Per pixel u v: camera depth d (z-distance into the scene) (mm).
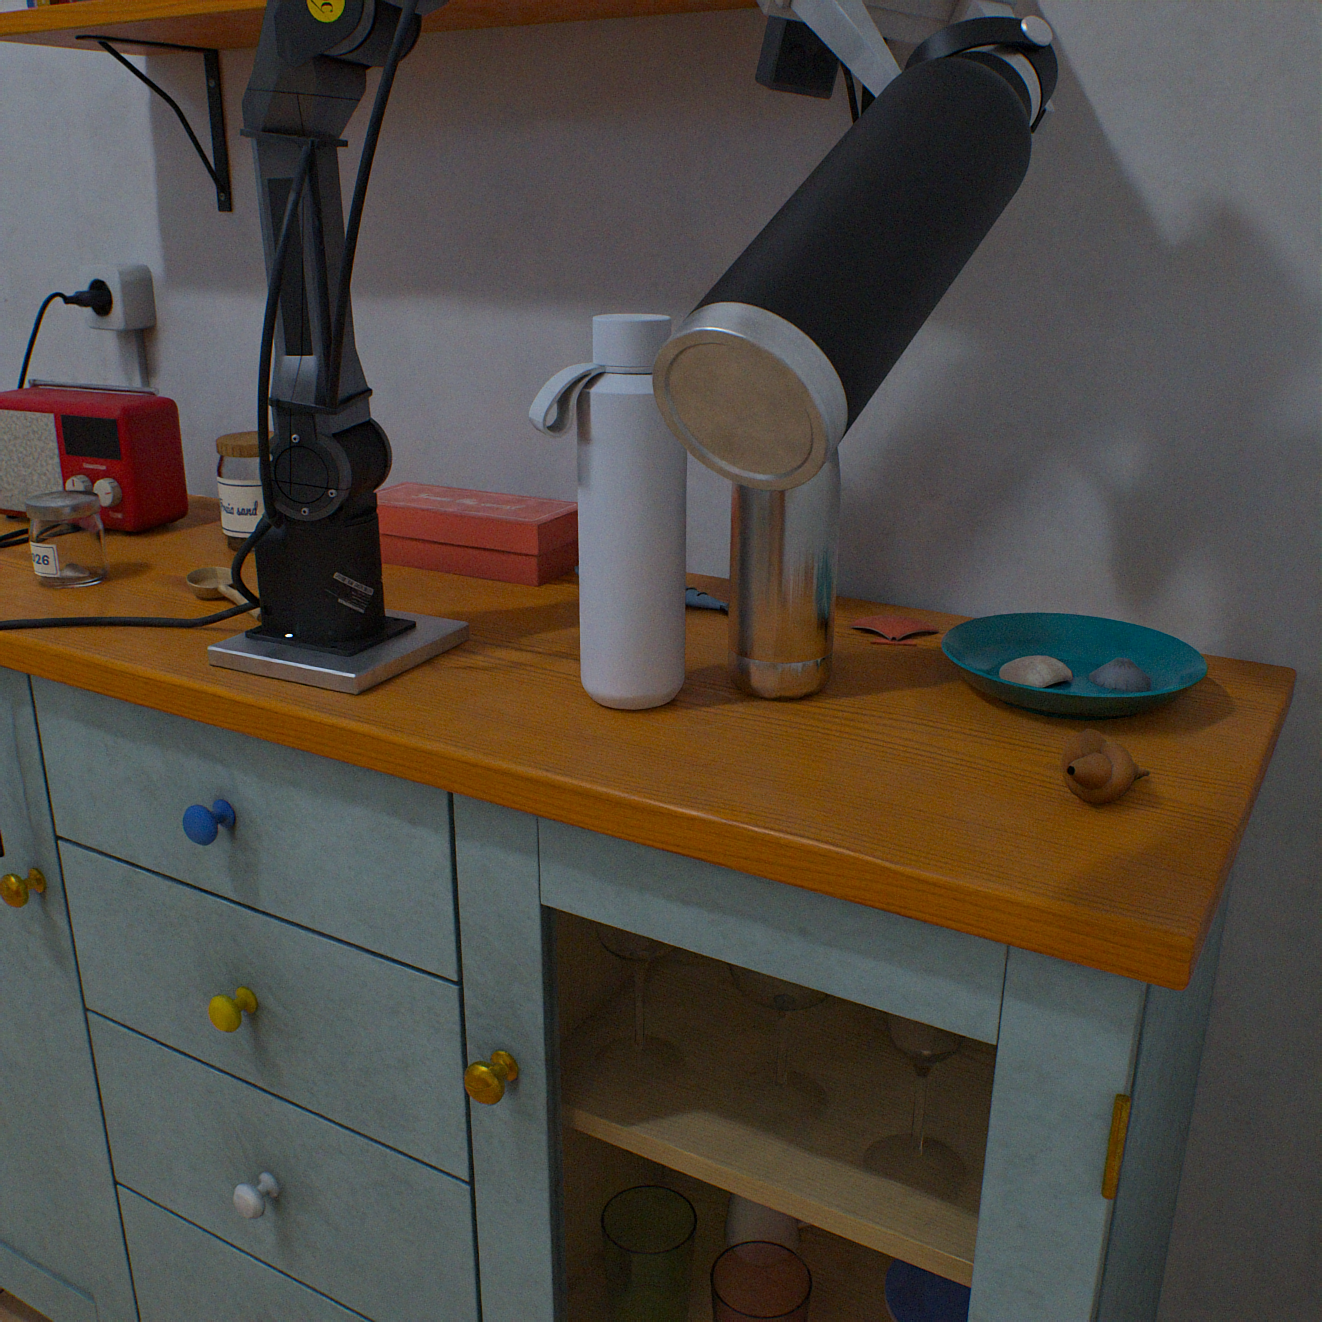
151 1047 1085
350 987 928
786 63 755
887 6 677
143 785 985
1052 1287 700
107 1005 1102
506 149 1156
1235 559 948
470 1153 919
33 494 1297
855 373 475
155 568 1166
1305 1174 1052
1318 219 861
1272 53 847
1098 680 877
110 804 1015
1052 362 973
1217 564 955
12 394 1294
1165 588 978
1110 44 893
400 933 885
